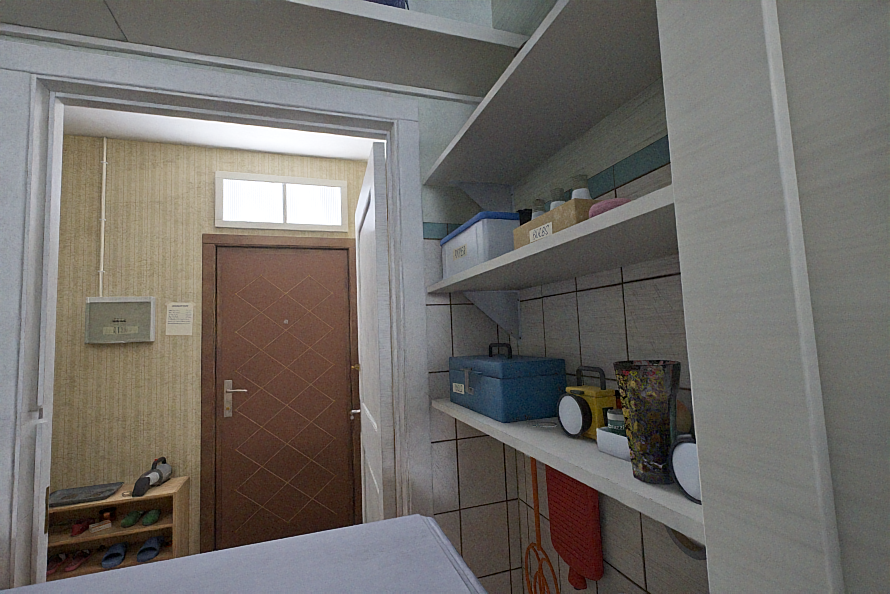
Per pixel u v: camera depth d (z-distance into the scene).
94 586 0.604
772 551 0.182
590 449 0.665
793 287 0.173
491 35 1.125
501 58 1.204
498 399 0.892
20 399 0.951
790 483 0.175
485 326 1.345
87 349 2.566
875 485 0.156
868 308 0.157
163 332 2.703
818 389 0.171
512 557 1.301
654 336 0.809
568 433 0.745
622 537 0.897
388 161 1.348
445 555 0.648
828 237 0.168
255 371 2.878
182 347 2.729
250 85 1.168
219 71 1.159
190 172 2.841
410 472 1.210
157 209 2.757
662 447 0.501
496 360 0.970
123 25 1.020
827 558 0.164
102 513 2.400
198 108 1.182
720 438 0.204
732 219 0.197
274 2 0.970
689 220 0.219
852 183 0.161
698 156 0.214
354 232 3.163
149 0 0.950
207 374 2.748
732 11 0.196
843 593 0.164
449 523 1.247
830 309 0.168
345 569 0.621
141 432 2.614
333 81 1.245
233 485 2.773
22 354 0.960
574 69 0.751
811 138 0.174
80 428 2.518
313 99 1.221
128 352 2.632
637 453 0.517
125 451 2.579
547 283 1.156
